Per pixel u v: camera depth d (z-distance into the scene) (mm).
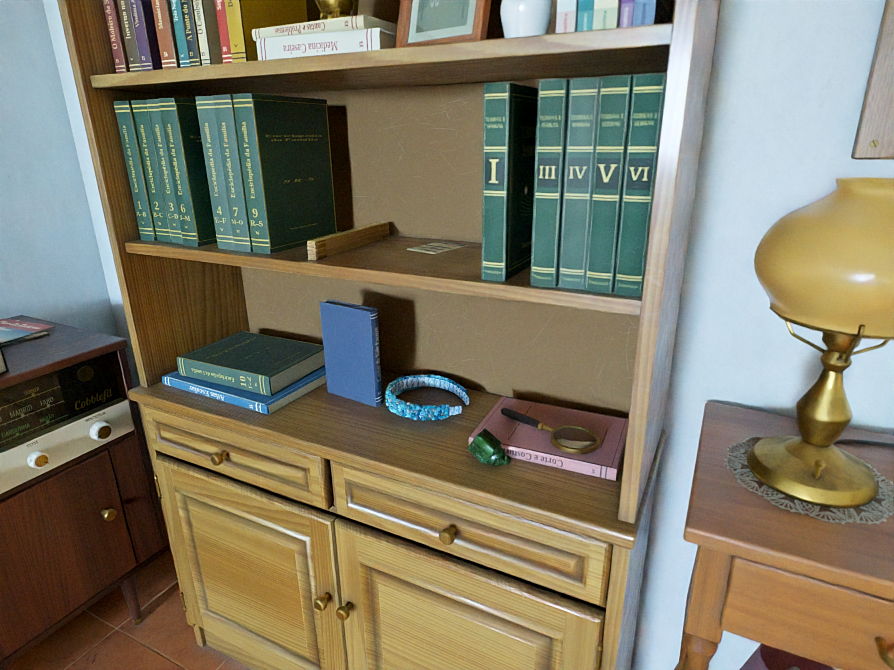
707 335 925
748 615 640
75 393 1212
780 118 790
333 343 1072
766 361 896
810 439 700
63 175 1503
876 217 562
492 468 860
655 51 609
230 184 929
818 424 681
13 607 1133
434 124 995
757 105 797
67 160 1506
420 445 926
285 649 1190
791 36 756
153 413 1134
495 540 821
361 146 1077
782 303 637
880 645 571
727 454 781
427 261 872
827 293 574
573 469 847
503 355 1076
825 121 768
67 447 1186
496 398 1089
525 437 908
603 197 652
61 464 1181
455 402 1075
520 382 1078
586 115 638
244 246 958
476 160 980
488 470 855
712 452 786
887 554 593
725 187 847
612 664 807
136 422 1320
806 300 598
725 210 857
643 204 636
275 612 1150
